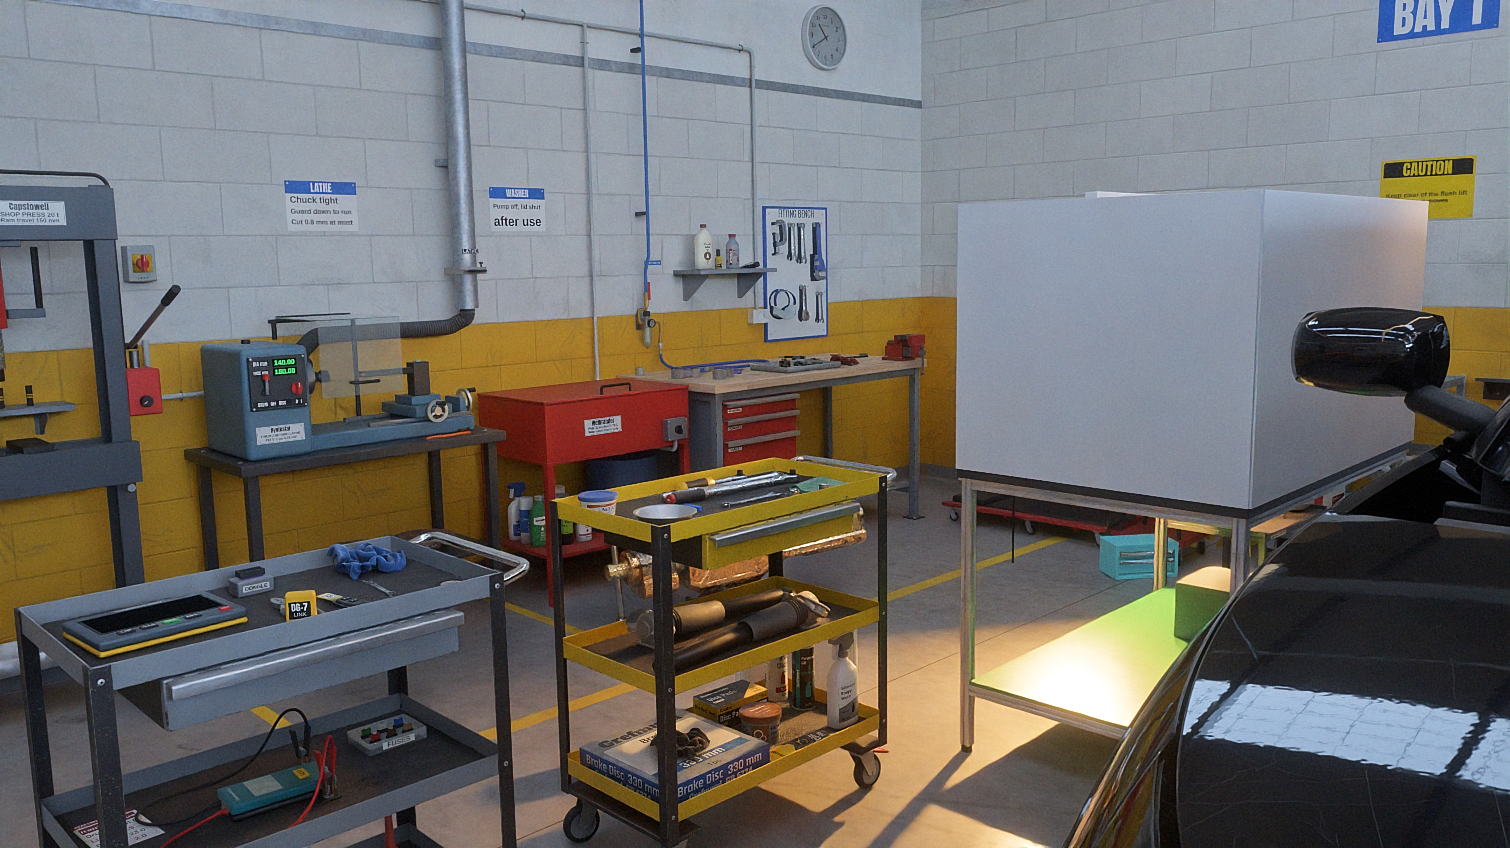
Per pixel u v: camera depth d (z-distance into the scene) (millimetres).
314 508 4817
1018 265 3154
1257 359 2741
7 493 3681
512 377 5437
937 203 7393
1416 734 785
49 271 4067
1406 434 3672
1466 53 5236
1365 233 3221
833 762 3431
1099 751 3477
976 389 3293
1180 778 800
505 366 5405
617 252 5805
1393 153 5492
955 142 7246
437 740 2418
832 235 6918
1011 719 3724
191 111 4348
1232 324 2767
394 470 5056
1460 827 689
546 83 5428
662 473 5791
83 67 4085
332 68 4709
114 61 4152
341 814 2040
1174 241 2843
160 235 4310
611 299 5804
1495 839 673
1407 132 5440
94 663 1867
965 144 7195
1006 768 3373
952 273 7369
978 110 7101
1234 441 2795
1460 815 699
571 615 4876
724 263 6323
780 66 6491
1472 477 1488
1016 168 6955
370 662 2052
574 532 5432
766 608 3032
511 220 5356
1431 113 5361
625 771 2829
